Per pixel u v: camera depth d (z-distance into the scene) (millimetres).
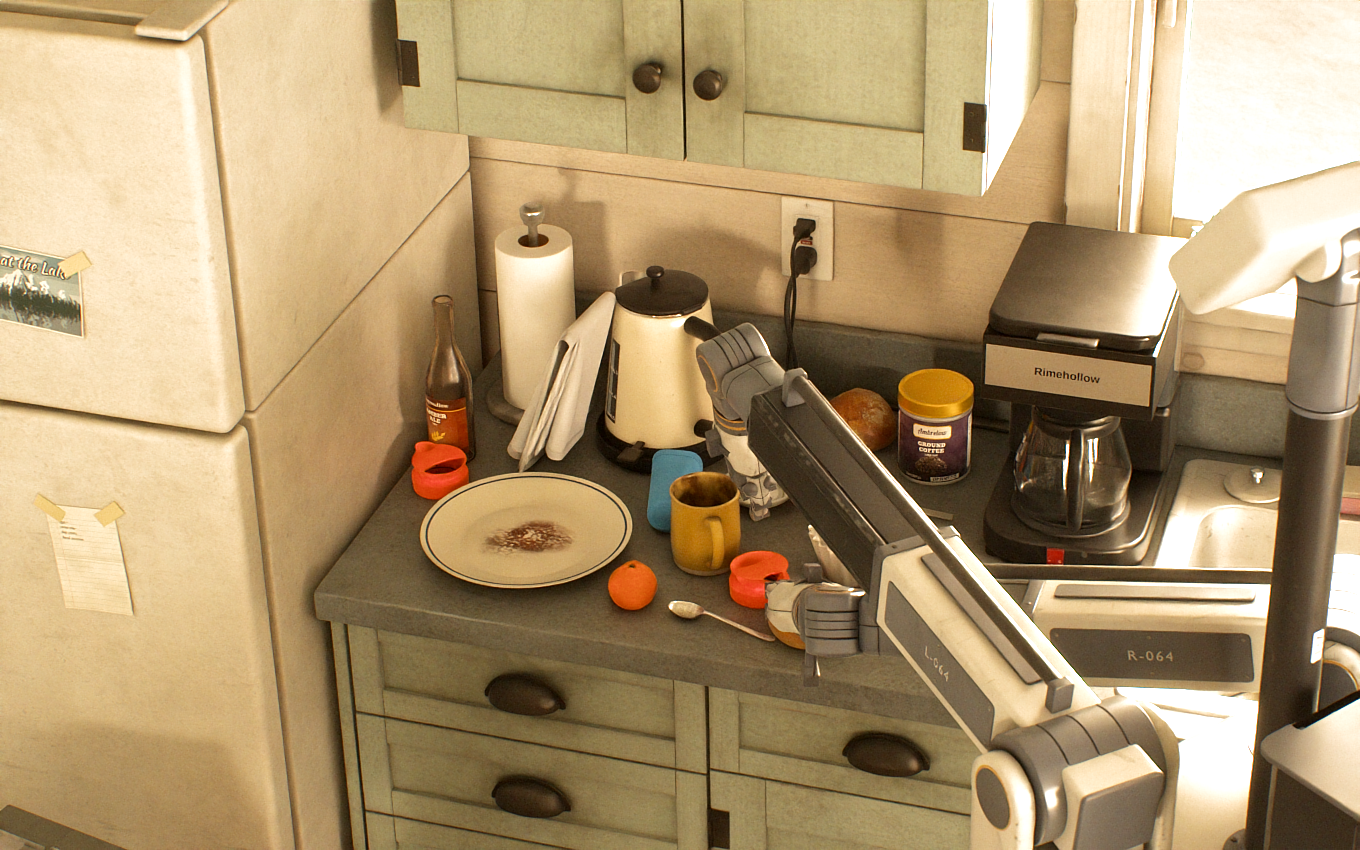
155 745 3365
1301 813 2351
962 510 3466
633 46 3203
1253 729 2757
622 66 3229
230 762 3341
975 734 2565
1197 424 3566
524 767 3416
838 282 3650
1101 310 3220
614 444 3579
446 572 3365
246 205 3057
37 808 3482
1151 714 2501
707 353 2942
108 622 3289
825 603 2814
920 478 3518
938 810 3256
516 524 3444
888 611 2671
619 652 3237
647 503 3492
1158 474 3452
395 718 3445
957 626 2581
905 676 3166
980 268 3577
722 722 3287
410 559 3391
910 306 3635
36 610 3315
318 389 3315
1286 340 3477
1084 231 3394
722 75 3187
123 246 3011
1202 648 2672
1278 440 3542
